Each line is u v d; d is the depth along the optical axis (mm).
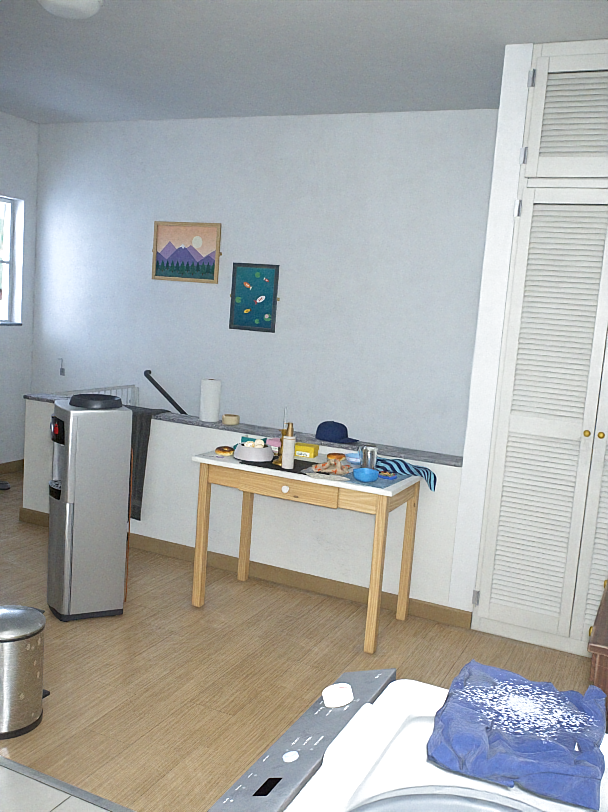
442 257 4852
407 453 3913
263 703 2989
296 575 4211
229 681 3139
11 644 2590
